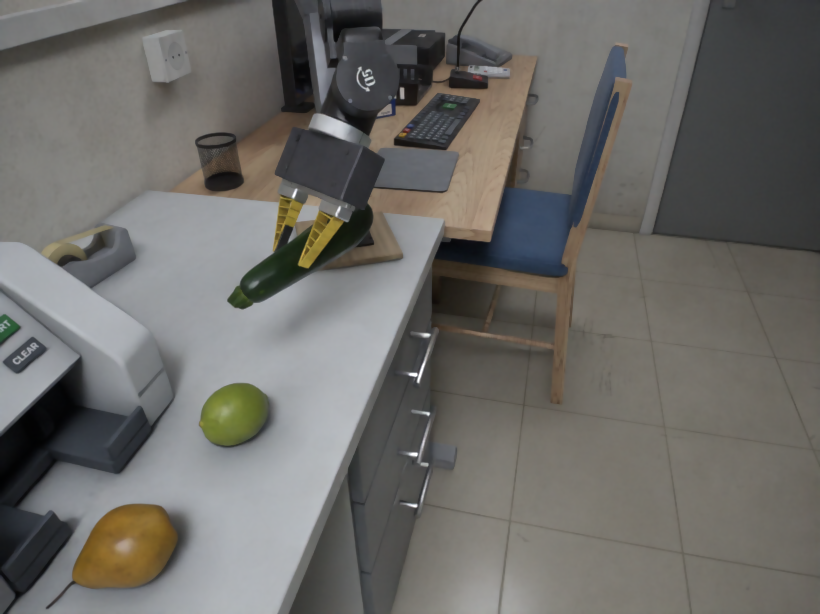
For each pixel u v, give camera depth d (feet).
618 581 4.031
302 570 1.595
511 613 3.859
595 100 4.535
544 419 5.332
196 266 2.843
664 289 7.098
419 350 3.392
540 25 7.054
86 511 1.685
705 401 5.493
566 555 4.206
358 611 3.119
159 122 3.709
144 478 1.786
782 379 5.730
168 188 3.900
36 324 1.717
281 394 2.095
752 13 6.431
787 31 6.444
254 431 1.845
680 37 6.754
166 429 1.956
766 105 6.948
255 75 4.829
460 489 4.703
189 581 1.508
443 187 3.809
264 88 5.013
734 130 7.207
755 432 5.157
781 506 4.506
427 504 4.587
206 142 4.266
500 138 4.637
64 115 2.951
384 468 2.836
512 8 7.018
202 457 1.855
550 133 7.799
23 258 1.751
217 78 4.285
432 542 4.310
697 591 3.954
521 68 6.643
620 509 4.522
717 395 5.558
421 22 7.366
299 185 1.983
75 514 1.676
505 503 4.587
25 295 1.691
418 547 4.276
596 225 8.395
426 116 4.924
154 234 3.128
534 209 5.361
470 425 5.281
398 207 3.594
